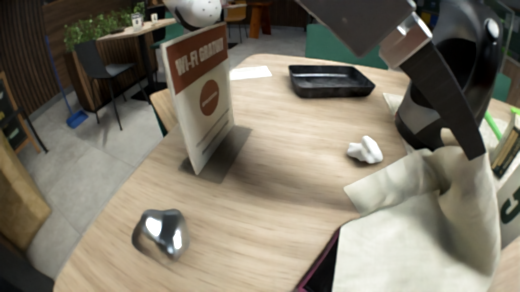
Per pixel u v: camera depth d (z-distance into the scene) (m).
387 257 0.120
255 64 0.517
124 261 0.119
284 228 0.167
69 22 1.799
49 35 1.513
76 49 1.069
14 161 0.501
